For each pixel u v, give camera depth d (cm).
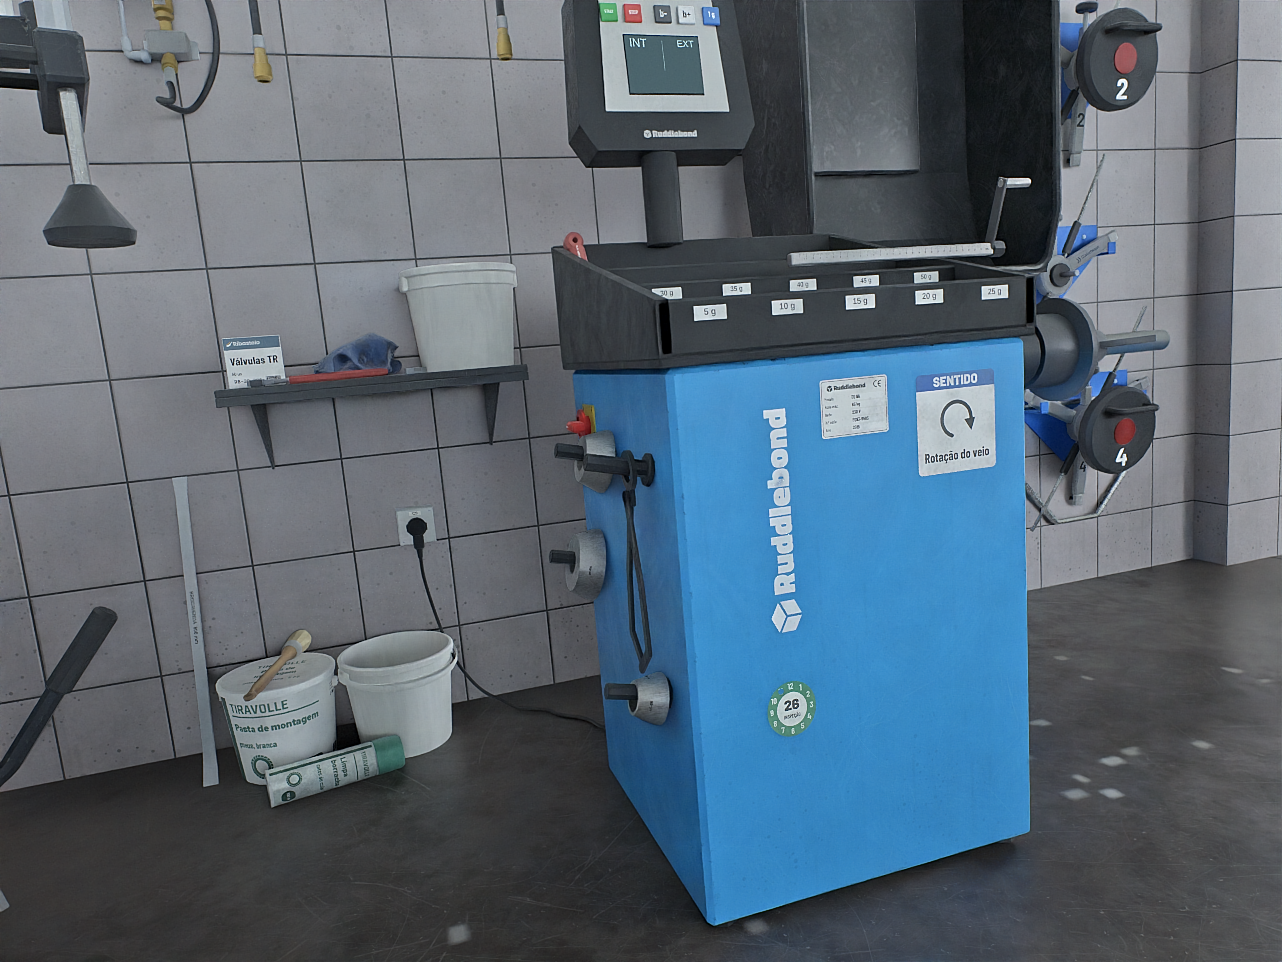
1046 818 131.4
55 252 161.6
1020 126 186.5
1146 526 252.5
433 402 186.0
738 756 108.7
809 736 111.6
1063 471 233.8
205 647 177.9
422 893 125.5
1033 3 179.0
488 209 184.7
